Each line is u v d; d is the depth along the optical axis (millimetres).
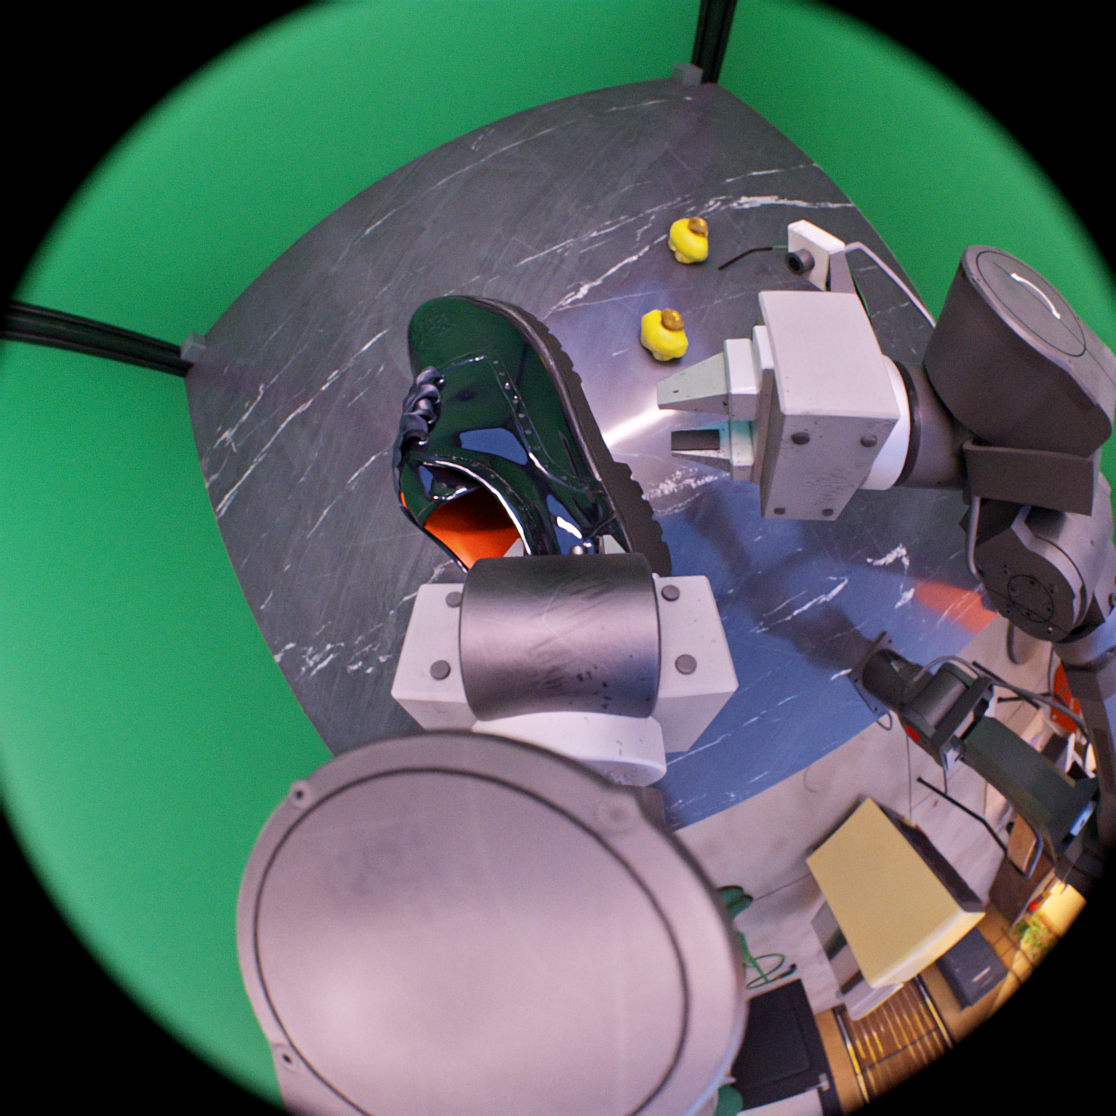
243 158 184
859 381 96
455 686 102
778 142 307
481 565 105
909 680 316
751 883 1266
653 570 214
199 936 136
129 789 171
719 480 392
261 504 440
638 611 92
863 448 111
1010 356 52
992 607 372
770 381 118
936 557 376
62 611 164
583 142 340
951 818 1159
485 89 267
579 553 115
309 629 455
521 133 342
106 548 244
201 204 201
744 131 310
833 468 129
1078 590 57
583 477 194
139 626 268
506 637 91
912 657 395
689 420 387
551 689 92
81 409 209
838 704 411
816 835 1213
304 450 425
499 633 92
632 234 361
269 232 334
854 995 622
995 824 1142
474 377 190
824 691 411
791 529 392
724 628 411
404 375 404
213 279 333
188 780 248
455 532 211
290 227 352
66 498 188
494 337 204
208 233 253
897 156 179
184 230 215
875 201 275
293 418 421
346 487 426
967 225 169
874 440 102
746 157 322
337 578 441
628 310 376
